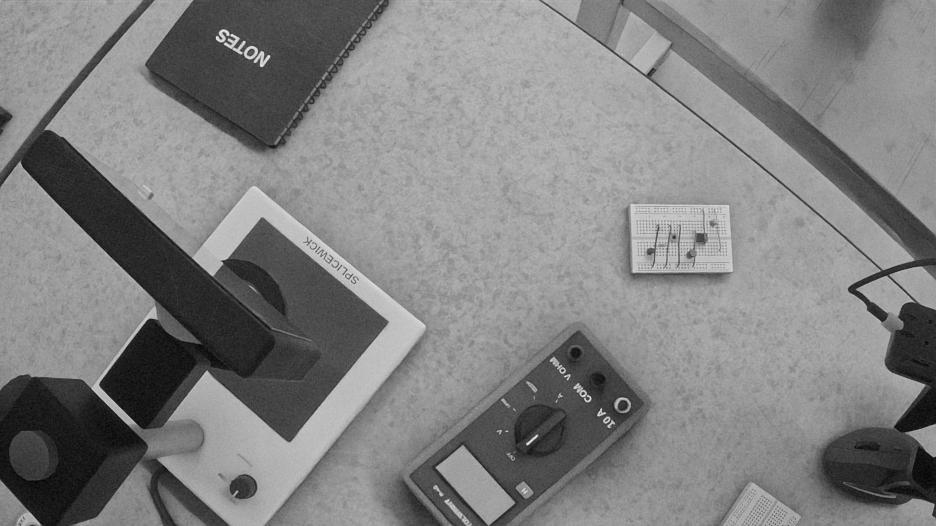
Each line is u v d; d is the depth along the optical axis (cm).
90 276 63.6
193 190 64.7
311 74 64.9
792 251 63.3
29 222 64.4
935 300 152.2
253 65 65.1
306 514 60.4
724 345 62.2
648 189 64.3
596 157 64.7
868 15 64.5
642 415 58.0
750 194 64.2
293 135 65.3
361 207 64.3
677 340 62.3
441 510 56.8
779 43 64.0
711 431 61.1
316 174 64.7
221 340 30.7
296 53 65.2
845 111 63.0
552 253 63.5
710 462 60.7
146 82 66.3
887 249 154.1
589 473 60.7
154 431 49.7
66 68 66.8
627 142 64.9
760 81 63.6
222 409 59.4
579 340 58.7
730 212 63.9
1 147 65.6
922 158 62.3
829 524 59.6
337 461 61.1
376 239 63.8
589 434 57.6
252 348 30.6
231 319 30.8
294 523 60.3
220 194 64.6
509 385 58.3
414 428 61.4
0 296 63.4
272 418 59.1
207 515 60.4
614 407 57.5
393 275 63.4
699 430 61.1
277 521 60.3
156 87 66.2
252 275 49.1
